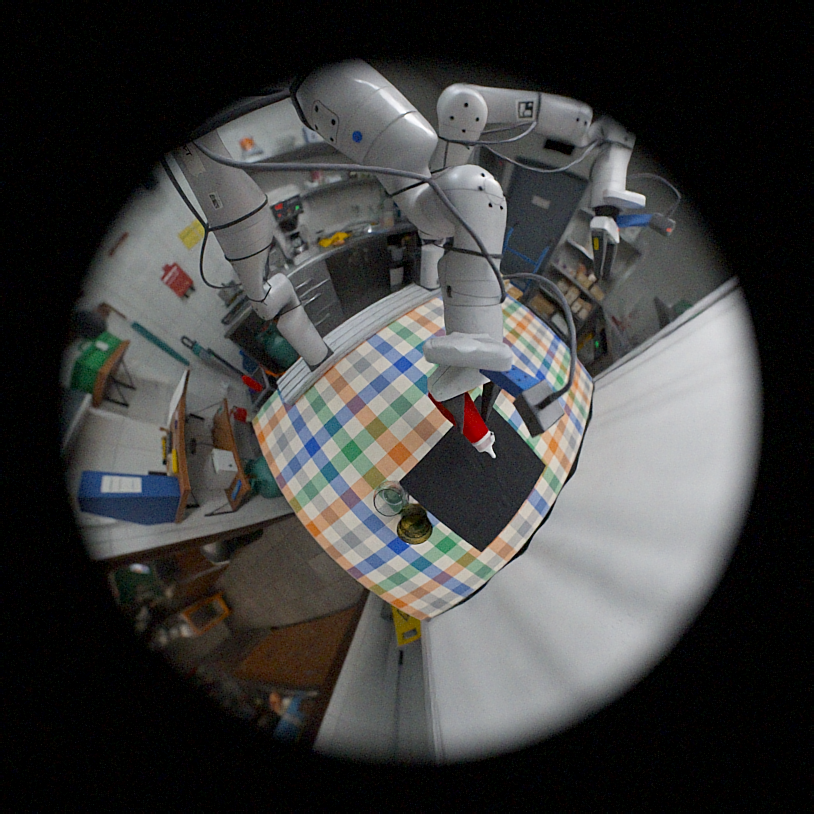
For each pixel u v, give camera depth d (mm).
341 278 998
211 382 722
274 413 500
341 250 757
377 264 1100
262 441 466
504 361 127
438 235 111
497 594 237
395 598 304
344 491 428
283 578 738
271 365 1220
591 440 395
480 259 96
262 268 131
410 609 284
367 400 509
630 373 248
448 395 214
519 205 625
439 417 491
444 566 350
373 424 487
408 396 511
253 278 131
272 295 216
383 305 588
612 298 591
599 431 364
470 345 138
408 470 448
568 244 611
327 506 411
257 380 1089
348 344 530
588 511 222
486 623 157
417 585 326
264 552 818
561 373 545
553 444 454
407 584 328
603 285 600
